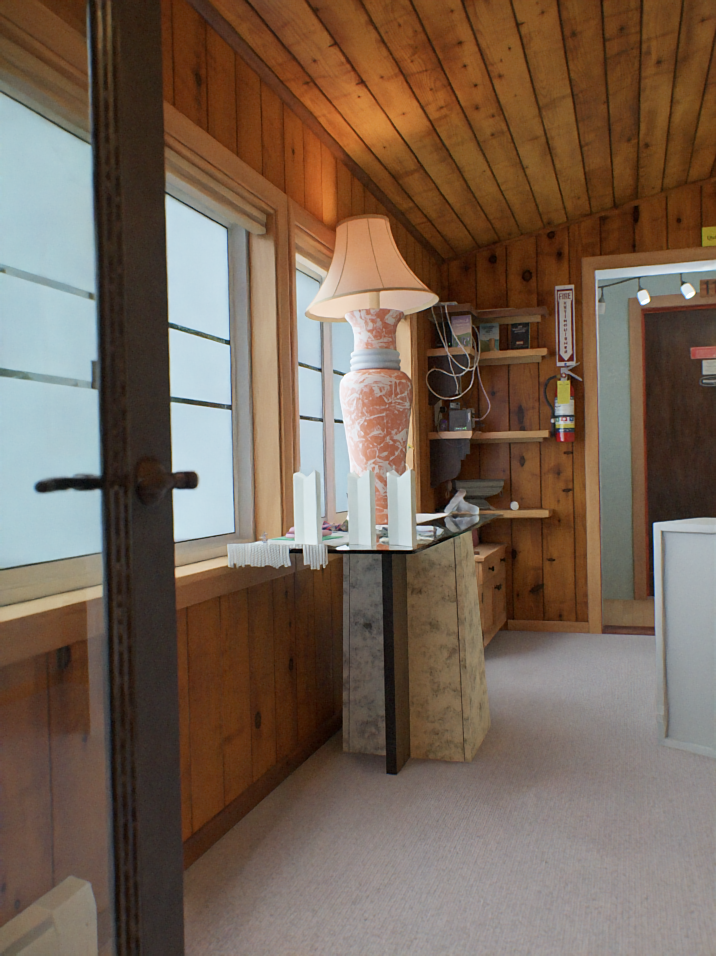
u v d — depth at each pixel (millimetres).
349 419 3107
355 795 2527
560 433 4783
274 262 2701
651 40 2971
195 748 2159
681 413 6007
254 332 2726
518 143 3610
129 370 1048
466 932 1769
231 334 2706
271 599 2629
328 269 3259
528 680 3834
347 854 2140
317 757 2869
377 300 3155
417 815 2371
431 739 2828
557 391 4794
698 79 3366
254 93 2575
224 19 2322
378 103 3011
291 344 2789
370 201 3724
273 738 2625
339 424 3601
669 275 5924
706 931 1753
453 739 2806
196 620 2176
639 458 5991
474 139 3475
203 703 2203
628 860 2074
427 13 2518
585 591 4882
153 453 1097
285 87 2734
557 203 4507
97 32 1023
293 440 2793
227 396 2682
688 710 2857
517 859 2093
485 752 2881
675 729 2894
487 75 2968
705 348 5950
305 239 3012
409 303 3330
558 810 2384
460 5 2513
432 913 1848
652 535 6081
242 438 2727
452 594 2798
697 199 4662
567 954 1682
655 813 2349
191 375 2463
